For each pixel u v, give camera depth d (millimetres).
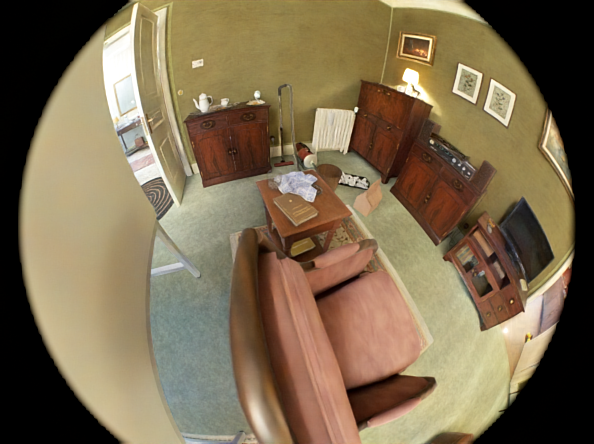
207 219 1562
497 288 708
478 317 906
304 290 266
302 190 916
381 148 1953
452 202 1212
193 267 1085
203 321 971
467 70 570
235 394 672
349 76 1707
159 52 689
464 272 1121
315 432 116
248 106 1414
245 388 125
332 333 613
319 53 1372
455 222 1217
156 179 1998
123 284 331
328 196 935
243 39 1012
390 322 637
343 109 2122
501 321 569
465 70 594
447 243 1532
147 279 499
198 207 1661
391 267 1331
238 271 242
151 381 235
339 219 908
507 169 680
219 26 773
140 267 458
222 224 1534
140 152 2797
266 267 316
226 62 1175
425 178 1467
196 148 1489
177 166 1726
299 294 252
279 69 1446
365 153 2279
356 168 2326
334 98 1947
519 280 506
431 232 1534
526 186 477
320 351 193
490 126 703
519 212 555
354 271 815
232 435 435
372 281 771
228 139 1574
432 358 780
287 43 1190
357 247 652
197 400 577
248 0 575
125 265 369
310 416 134
